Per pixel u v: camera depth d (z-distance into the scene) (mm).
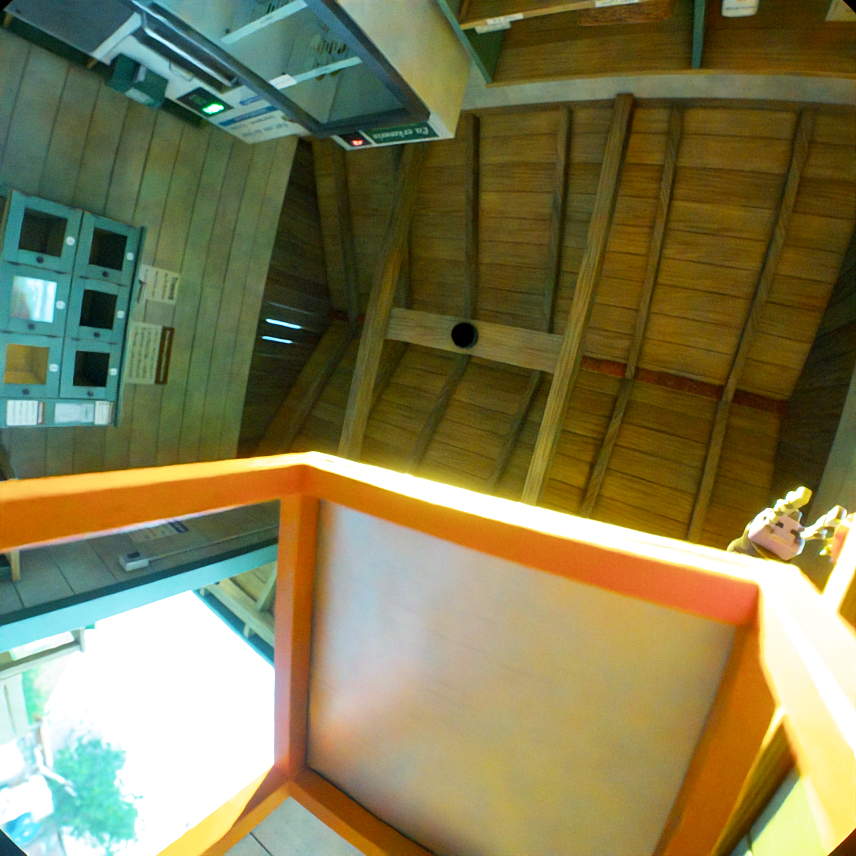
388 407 3108
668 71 1162
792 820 229
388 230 2413
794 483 1651
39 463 2031
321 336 3743
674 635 273
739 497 1999
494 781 346
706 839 225
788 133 1511
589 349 2583
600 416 2488
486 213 2541
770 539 477
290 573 433
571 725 311
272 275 3101
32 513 212
